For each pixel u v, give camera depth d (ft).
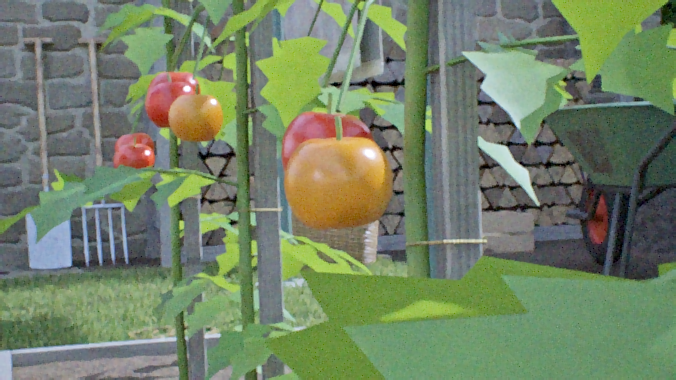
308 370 0.741
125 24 5.360
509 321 0.460
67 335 9.576
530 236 16.520
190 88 4.234
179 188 4.437
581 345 0.442
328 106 2.367
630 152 11.497
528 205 19.045
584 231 14.691
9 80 17.521
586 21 1.552
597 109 11.570
